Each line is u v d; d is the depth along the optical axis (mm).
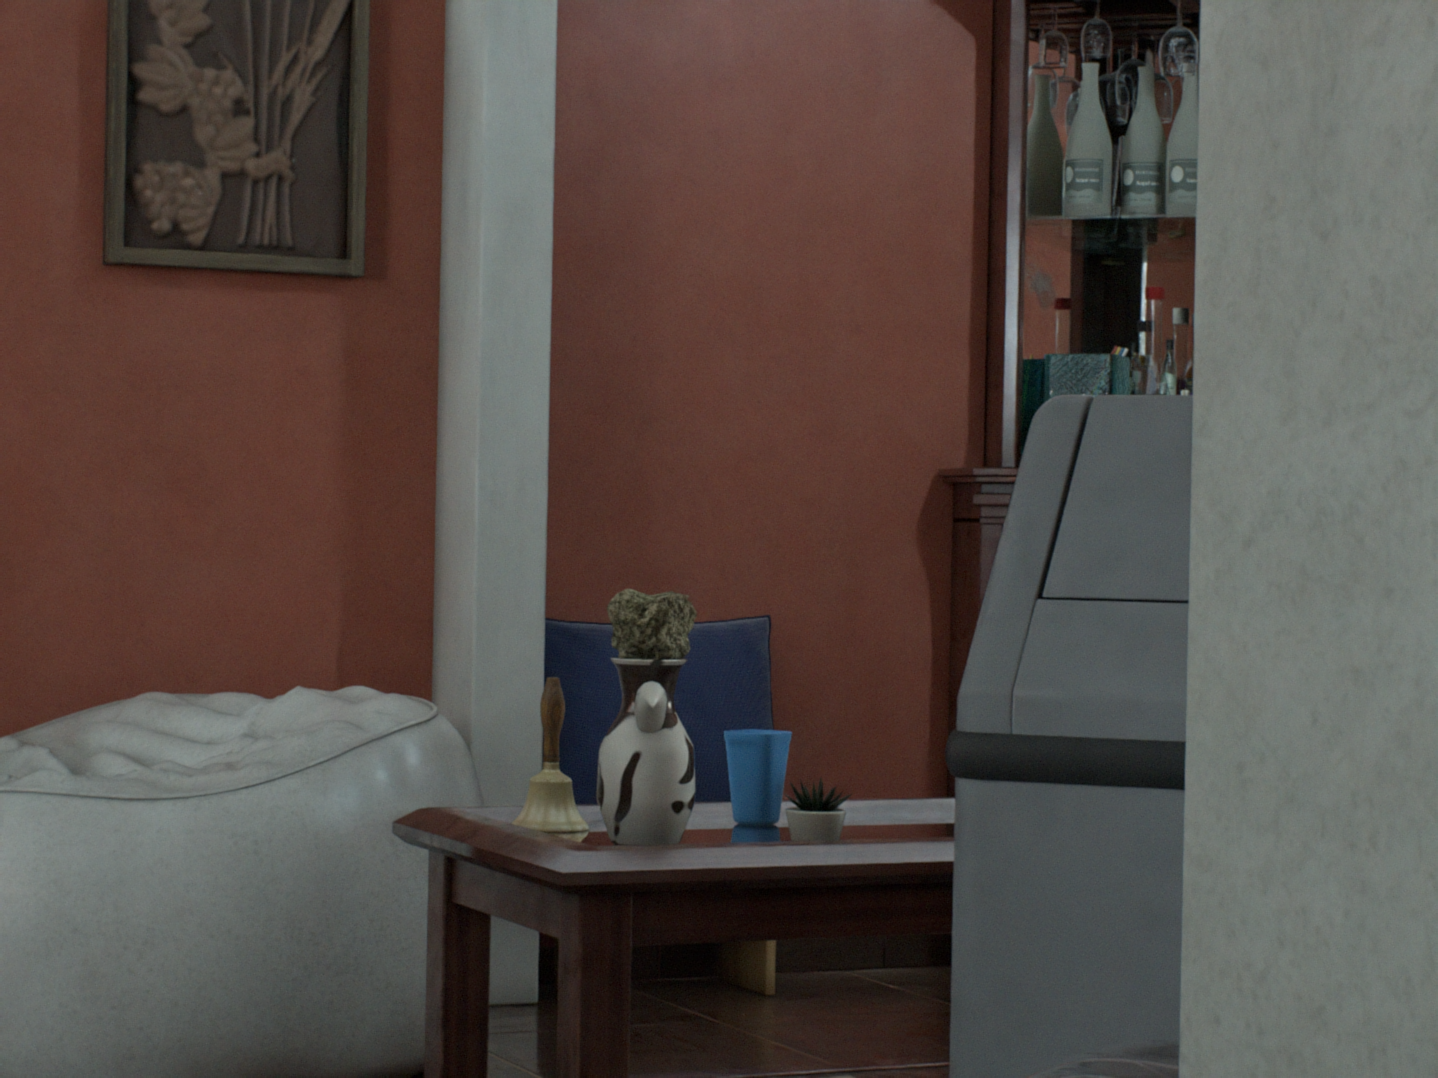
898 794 5305
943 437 5335
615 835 3050
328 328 4873
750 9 5173
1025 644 1946
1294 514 933
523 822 3193
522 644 4810
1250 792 952
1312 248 927
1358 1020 900
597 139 5060
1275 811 940
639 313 5095
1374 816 894
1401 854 882
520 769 4811
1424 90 879
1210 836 972
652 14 5099
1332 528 916
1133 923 1893
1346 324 911
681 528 5130
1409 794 880
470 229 4819
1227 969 962
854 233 5259
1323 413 921
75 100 4702
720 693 5014
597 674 4935
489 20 4778
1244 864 954
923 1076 3427
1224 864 964
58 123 4692
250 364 4821
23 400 4674
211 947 3830
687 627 3080
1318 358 924
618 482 5082
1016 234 5281
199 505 4789
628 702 3056
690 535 5137
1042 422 2078
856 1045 4500
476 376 4782
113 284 4729
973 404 5359
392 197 4915
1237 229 964
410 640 4934
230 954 3835
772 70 5191
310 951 3876
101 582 4726
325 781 3948
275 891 3863
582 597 5057
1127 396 2076
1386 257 894
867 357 5272
